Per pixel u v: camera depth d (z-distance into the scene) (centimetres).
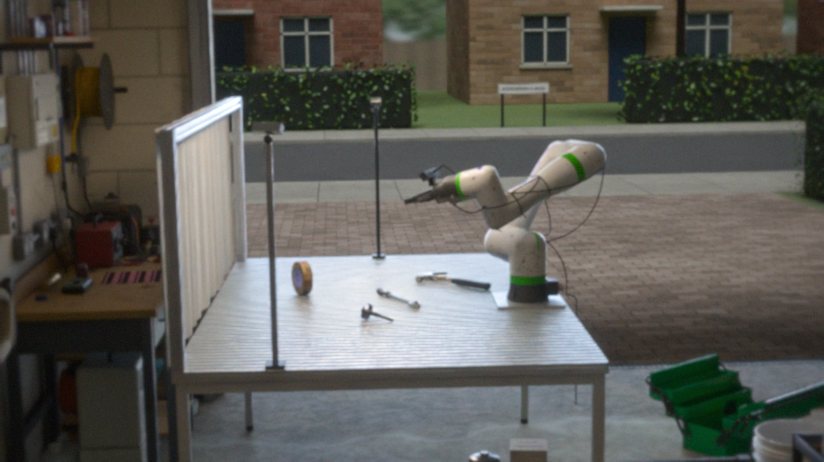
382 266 532.3
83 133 597.9
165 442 549.2
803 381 628.7
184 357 369.3
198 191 446.4
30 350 448.3
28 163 494.1
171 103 598.2
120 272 516.4
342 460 522.4
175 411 510.0
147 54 594.0
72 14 524.0
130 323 449.0
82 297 468.2
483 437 549.3
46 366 503.9
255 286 493.9
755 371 648.3
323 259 551.0
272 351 371.6
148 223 606.6
